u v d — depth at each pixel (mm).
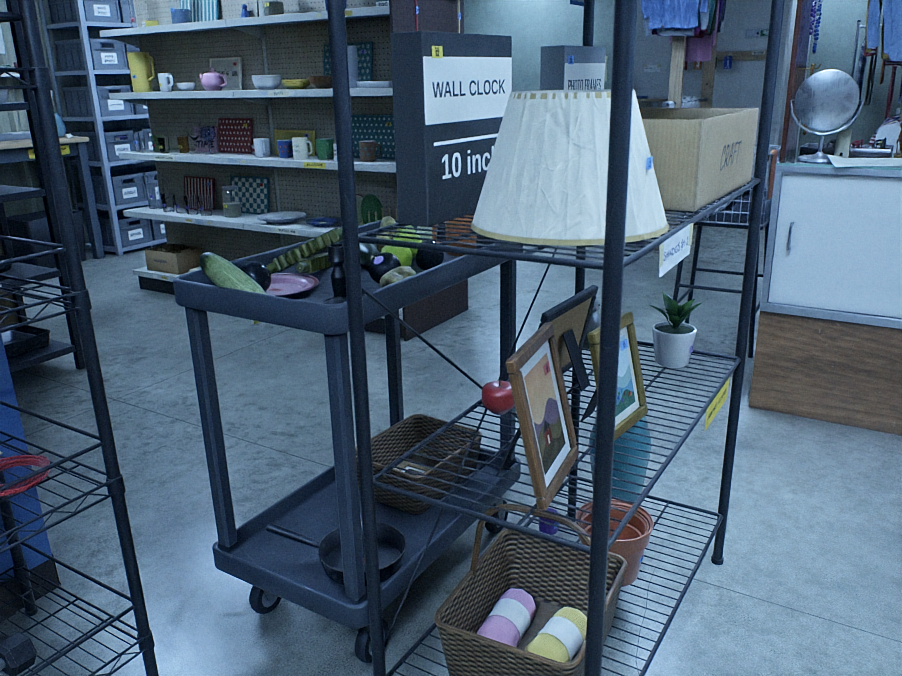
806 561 1993
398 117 1180
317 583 1666
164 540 2155
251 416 2939
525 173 1073
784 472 2436
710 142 1289
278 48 3970
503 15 9221
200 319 1550
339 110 1079
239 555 1771
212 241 4676
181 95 4104
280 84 4033
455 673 1394
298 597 1602
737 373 1816
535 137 1066
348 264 1153
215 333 3916
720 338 3664
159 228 6033
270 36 3975
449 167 1230
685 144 1255
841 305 2641
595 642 1116
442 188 1224
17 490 1395
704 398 3000
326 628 1795
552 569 1608
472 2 9382
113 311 4339
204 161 4158
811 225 2617
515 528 1152
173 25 3984
